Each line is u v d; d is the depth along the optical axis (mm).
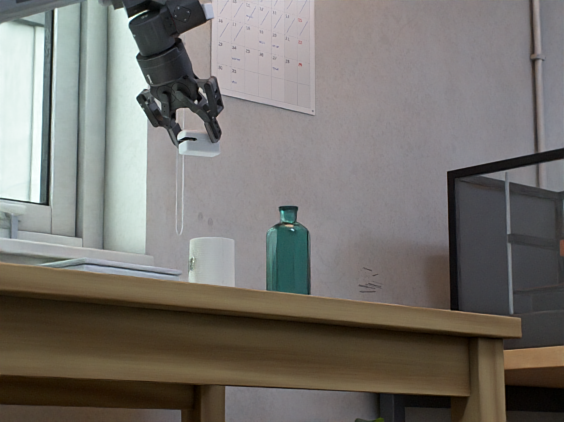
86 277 1615
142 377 1697
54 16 2861
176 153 2807
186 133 2150
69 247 2566
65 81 2845
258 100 2976
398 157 3258
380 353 1984
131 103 2814
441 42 3422
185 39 2864
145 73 2101
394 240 3209
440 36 3422
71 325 1638
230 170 2898
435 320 2014
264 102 2987
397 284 3196
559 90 3729
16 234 2681
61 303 1633
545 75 3696
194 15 2076
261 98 2983
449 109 3408
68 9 2875
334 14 3177
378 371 1976
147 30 2066
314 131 3081
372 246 3157
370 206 3170
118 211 2803
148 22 2062
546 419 3498
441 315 2025
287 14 3070
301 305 1839
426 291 3260
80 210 2814
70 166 2825
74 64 2866
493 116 3521
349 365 1939
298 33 3085
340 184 3114
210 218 2844
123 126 2825
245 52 2969
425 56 3374
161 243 2750
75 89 2859
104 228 2832
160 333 1725
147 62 2083
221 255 1890
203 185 2843
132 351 1692
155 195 2756
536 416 3473
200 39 2892
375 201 3184
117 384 2474
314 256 3029
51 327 1619
